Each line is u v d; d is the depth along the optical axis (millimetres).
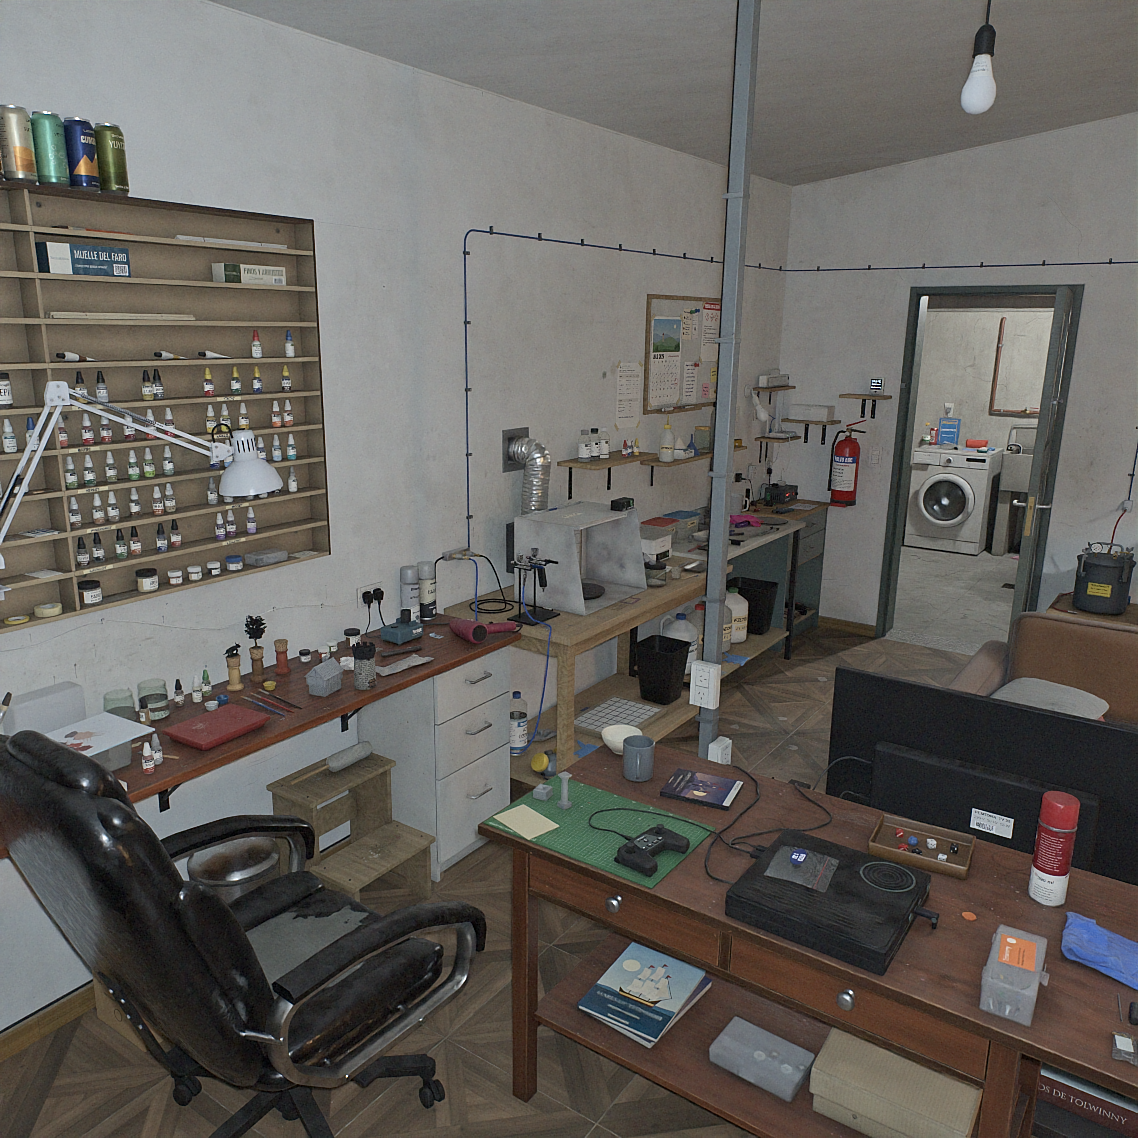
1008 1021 1583
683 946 1967
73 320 2244
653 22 2896
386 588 3347
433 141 3204
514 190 3581
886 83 3750
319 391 2869
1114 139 4693
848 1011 1776
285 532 2846
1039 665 3640
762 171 5126
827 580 5975
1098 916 1868
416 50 2945
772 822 2195
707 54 3221
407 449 3326
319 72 2792
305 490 2915
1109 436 4951
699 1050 2190
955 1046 1669
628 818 2197
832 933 1719
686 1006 2304
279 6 2551
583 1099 2352
